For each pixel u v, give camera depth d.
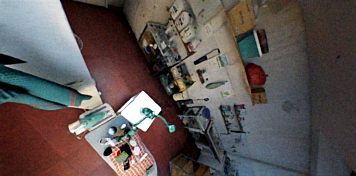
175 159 2.232
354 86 0.534
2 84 0.090
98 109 0.809
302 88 1.095
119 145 0.866
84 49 1.384
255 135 1.870
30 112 0.909
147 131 1.924
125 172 0.848
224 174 2.347
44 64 0.160
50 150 0.960
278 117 1.436
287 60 1.077
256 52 1.072
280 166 1.793
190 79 2.260
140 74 2.067
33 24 0.097
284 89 1.227
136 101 1.182
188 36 1.511
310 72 0.974
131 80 1.887
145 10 1.524
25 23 0.092
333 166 1.063
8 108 0.809
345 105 0.627
